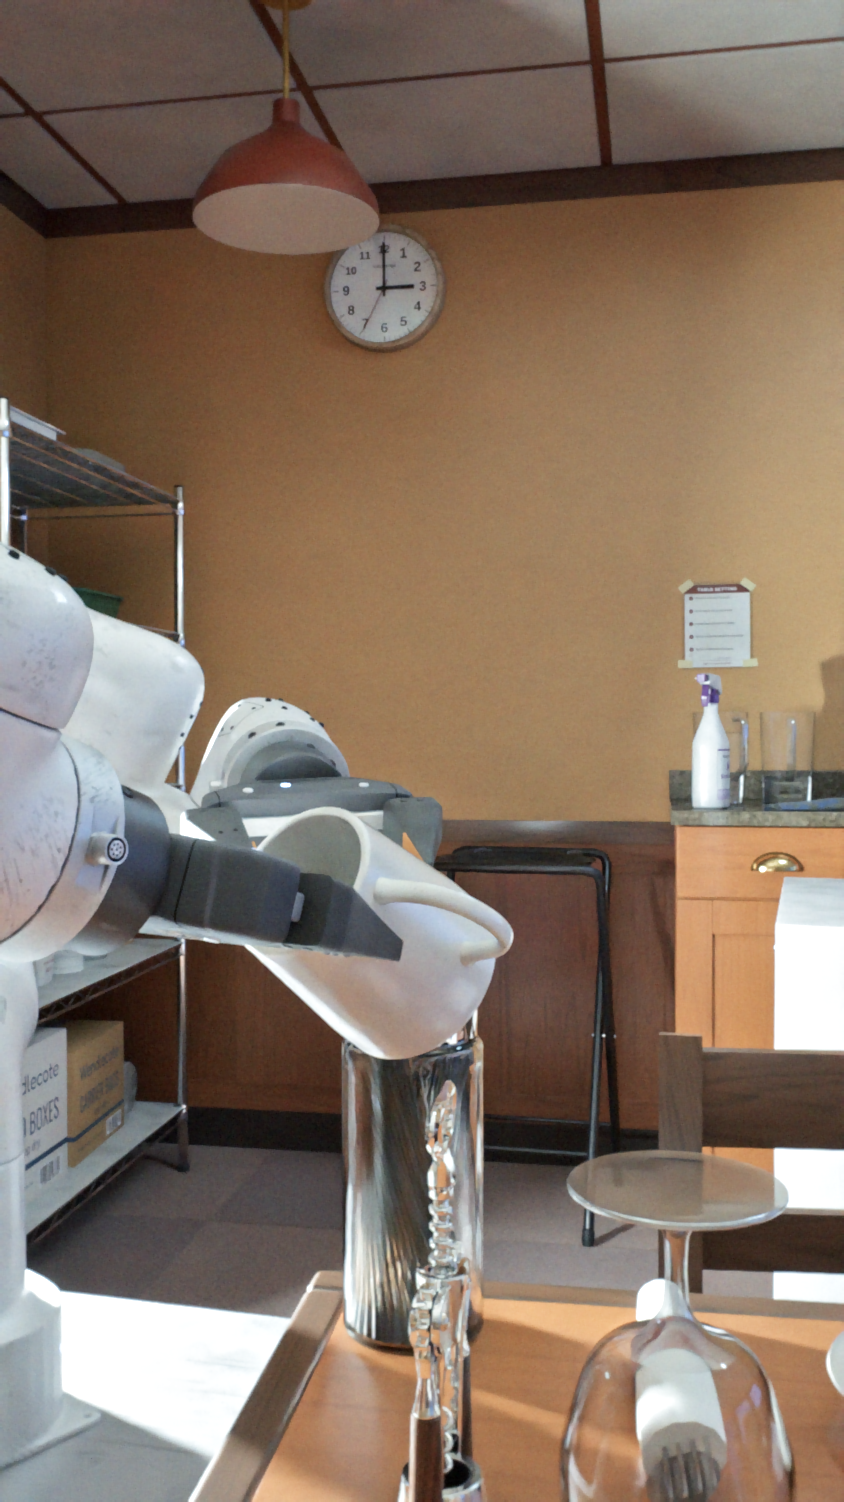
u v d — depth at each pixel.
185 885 0.459
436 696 3.291
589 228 3.199
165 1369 0.914
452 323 3.264
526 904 3.262
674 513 3.178
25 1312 0.829
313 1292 0.765
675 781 3.174
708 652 3.169
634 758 3.208
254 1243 2.772
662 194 3.166
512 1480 0.574
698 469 3.165
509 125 2.962
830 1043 1.452
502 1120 3.282
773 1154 2.737
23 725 0.390
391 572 3.305
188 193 3.333
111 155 3.111
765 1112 0.994
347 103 2.856
